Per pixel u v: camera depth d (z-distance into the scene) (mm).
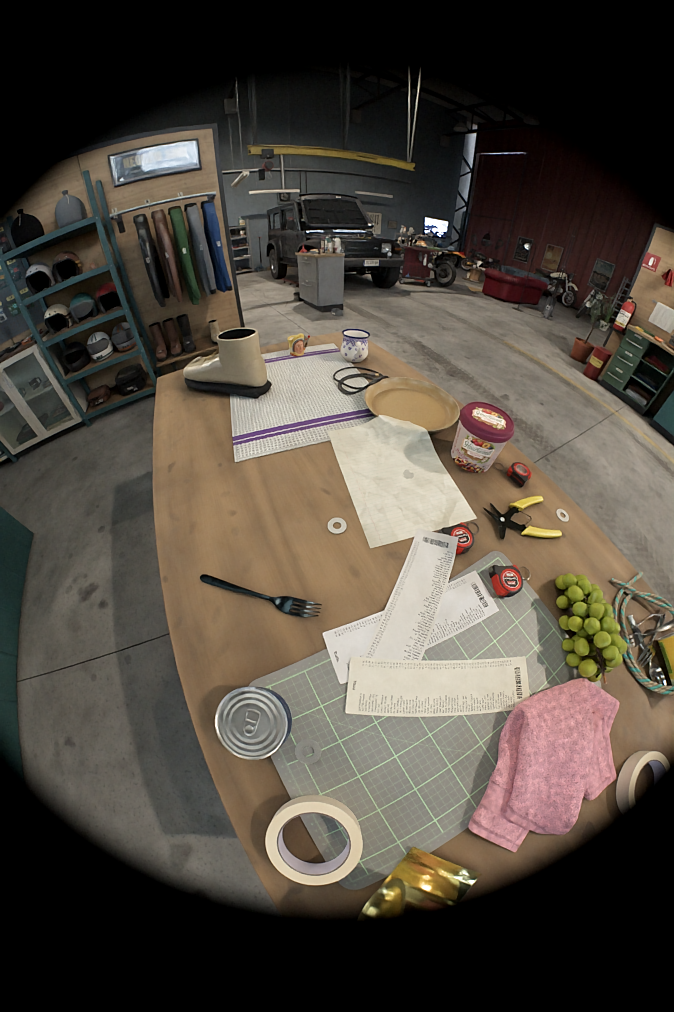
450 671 311
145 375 2197
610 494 1503
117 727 717
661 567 1115
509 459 573
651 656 266
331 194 4039
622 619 320
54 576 1103
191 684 296
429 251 4983
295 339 833
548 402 2238
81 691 776
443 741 254
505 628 343
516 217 6876
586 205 4618
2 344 1320
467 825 181
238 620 359
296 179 5841
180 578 395
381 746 255
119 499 1462
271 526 461
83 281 1448
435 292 5172
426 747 251
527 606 361
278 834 171
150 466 1643
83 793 504
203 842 490
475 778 219
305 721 276
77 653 878
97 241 1298
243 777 227
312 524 465
